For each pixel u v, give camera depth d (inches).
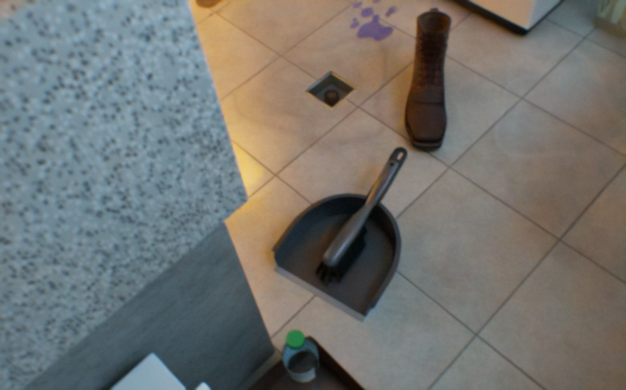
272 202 54.83
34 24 16.37
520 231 51.13
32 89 17.48
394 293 48.82
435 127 55.34
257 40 67.46
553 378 44.03
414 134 55.55
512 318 46.85
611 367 44.15
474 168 55.20
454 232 51.58
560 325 46.23
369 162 56.54
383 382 44.83
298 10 69.84
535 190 53.34
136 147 21.98
